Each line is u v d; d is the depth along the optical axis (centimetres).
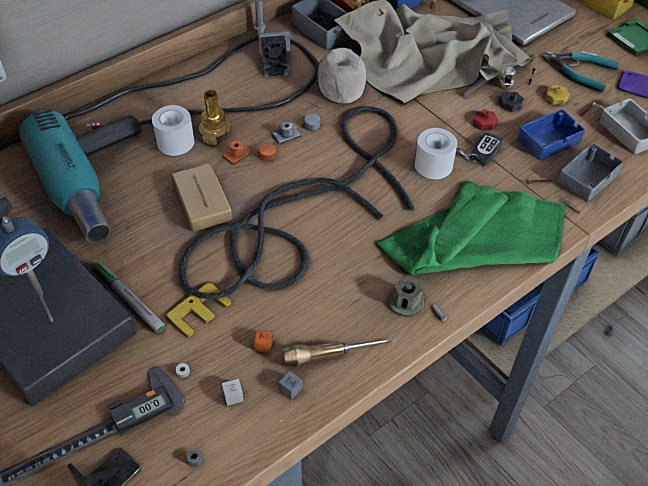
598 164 120.6
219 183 114.7
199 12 134.5
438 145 119.2
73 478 89.2
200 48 136.4
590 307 189.4
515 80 133.1
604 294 191.9
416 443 188.5
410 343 100.7
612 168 119.9
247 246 110.3
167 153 121.1
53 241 105.4
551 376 200.1
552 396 196.6
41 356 94.4
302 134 124.5
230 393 93.8
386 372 98.0
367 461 185.6
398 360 99.1
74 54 124.0
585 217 114.2
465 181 117.5
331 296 105.1
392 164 120.5
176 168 119.6
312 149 122.4
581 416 193.3
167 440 92.2
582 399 196.2
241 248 110.1
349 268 108.1
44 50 120.1
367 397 96.0
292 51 137.5
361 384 96.9
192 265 108.2
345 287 106.1
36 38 118.0
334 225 112.8
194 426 93.3
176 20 132.5
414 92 129.0
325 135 124.4
